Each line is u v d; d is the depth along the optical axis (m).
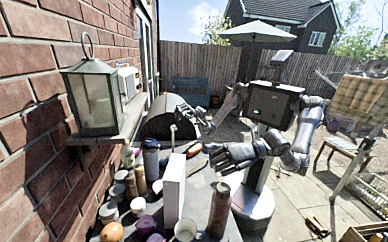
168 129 1.201
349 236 1.319
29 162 0.353
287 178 2.202
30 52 0.358
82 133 0.447
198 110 0.970
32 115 0.361
